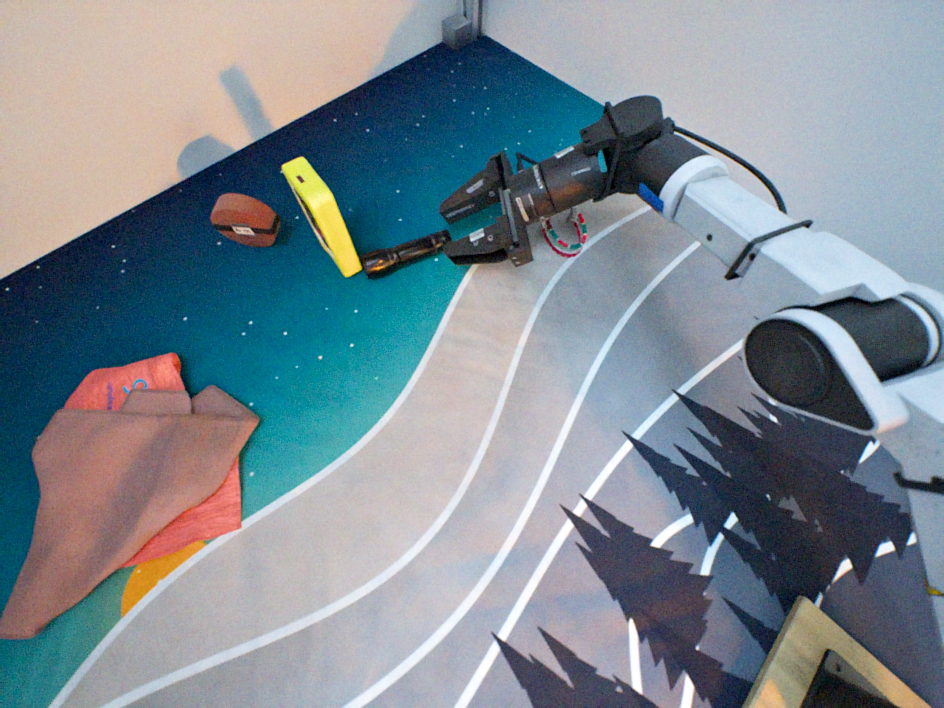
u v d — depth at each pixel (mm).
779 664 327
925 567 205
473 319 467
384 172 564
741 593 357
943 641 205
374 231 518
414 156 580
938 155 411
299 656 326
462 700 318
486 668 327
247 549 357
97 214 495
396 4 598
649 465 403
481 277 493
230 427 386
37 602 320
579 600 350
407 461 396
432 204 541
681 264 514
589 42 595
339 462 393
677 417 426
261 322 455
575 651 334
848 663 326
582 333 465
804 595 358
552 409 424
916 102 398
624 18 540
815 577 365
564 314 475
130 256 487
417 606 344
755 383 259
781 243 251
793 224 260
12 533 355
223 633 330
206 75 482
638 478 397
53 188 446
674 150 320
